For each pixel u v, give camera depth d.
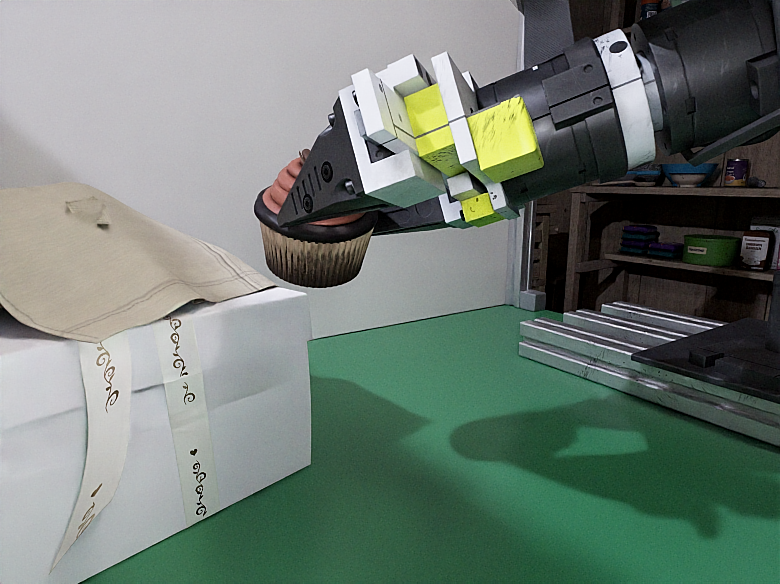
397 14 0.656
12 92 0.460
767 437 0.408
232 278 0.350
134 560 0.284
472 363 0.586
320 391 0.508
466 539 0.300
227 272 0.352
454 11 0.703
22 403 0.234
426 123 0.194
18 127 0.466
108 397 0.251
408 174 0.188
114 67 0.499
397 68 0.189
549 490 0.348
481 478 0.361
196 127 0.549
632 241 2.513
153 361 0.277
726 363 0.421
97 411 0.250
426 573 0.274
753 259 2.079
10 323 0.276
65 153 0.489
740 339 0.483
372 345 0.648
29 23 0.458
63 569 0.259
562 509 0.328
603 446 0.405
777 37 0.177
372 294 0.710
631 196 2.586
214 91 0.552
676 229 2.519
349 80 0.636
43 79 0.470
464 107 0.192
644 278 2.679
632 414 0.460
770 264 2.130
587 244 2.928
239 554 0.288
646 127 0.210
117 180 0.517
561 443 0.409
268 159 0.597
